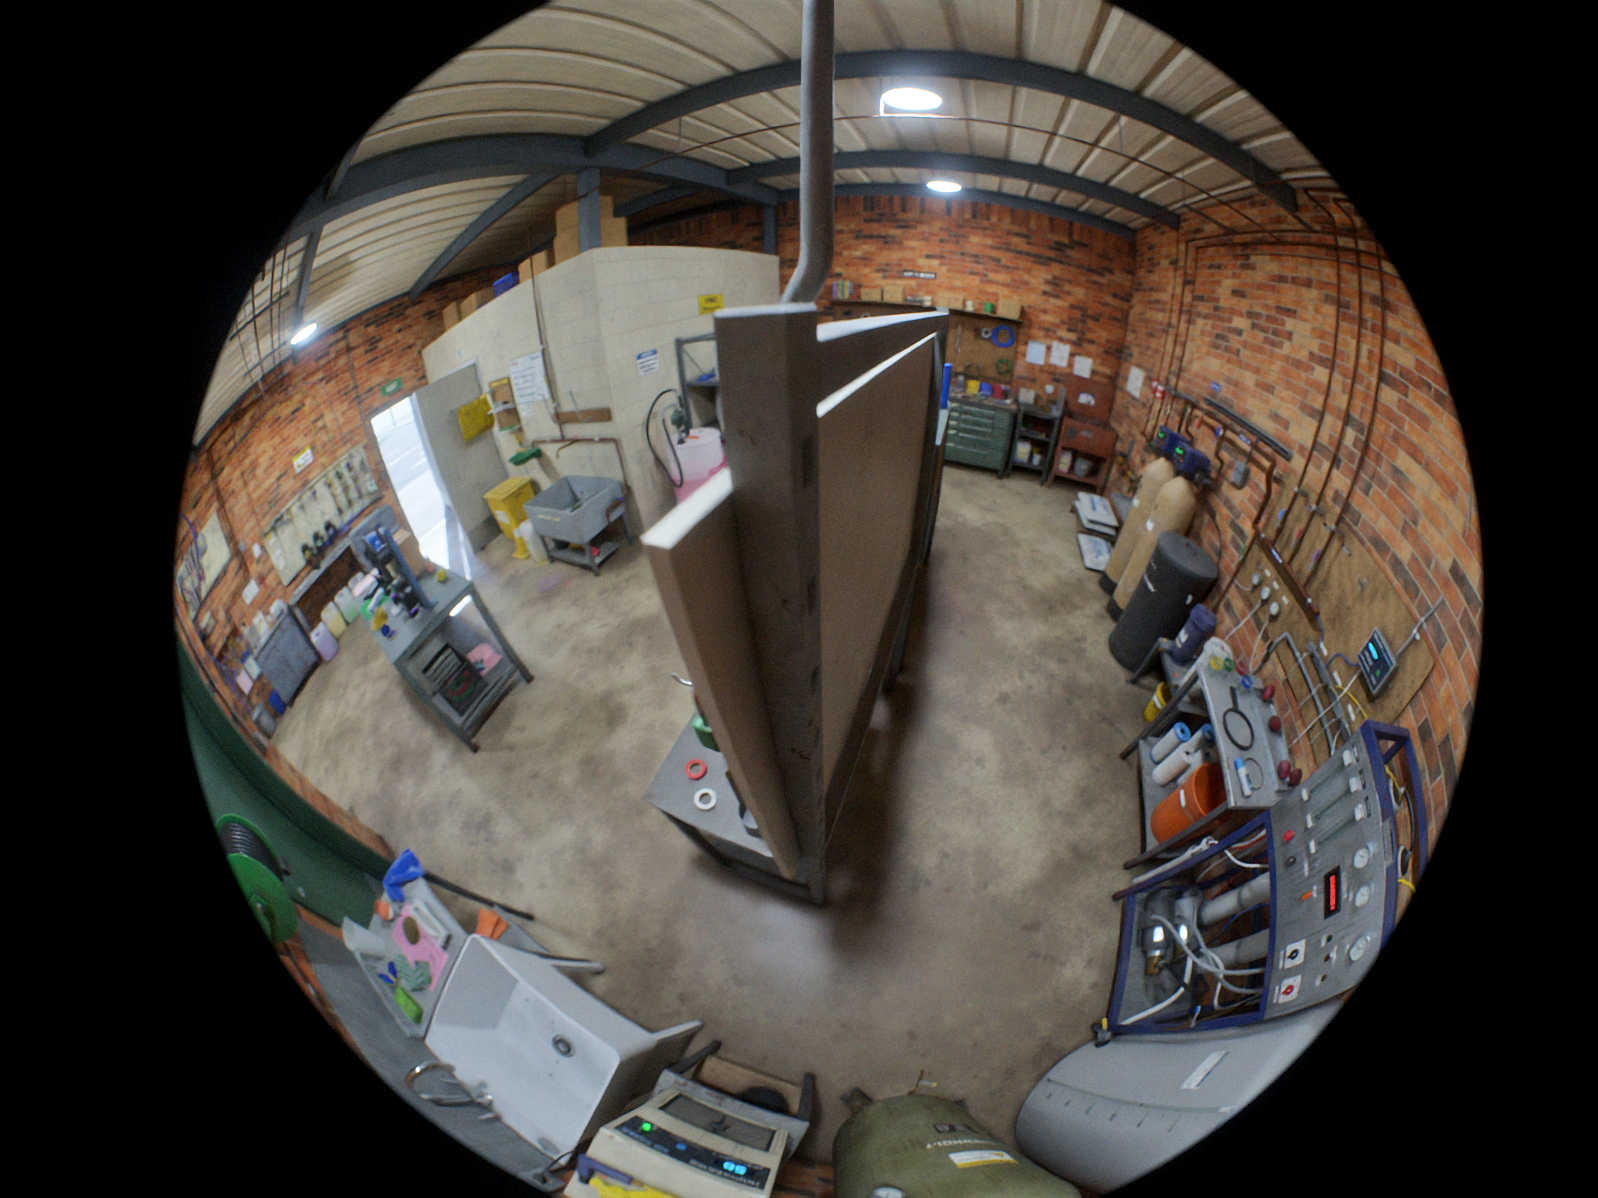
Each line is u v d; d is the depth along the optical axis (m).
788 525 0.230
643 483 3.245
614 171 1.560
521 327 2.343
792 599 0.267
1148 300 2.539
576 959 1.005
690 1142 0.218
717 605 0.246
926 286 3.847
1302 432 0.909
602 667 2.388
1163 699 2.006
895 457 0.801
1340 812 0.287
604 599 2.886
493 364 2.675
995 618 2.744
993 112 1.086
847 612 0.654
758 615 0.289
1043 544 3.475
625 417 2.802
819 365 0.204
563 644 2.522
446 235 1.429
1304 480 0.951
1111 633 2.532
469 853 1.315
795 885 1.491
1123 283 2.879
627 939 1.212
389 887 0.478
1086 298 3.219
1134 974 0.846
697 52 0.525
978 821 1.693
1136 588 2.228
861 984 1.143
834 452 0.404
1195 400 2.023
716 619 0.249
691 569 0.210
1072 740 1.984
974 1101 0.622
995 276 3.485
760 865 1.383
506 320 2.315
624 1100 0.381
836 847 1.631
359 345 1.751
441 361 2.811
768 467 0.209
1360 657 0.512
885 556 0.959
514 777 1.731
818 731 0.418
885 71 0.727
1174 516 2.010
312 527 1.877
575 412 2.772
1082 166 1.471
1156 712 1.913
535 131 0.725
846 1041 0.936
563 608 2.804
